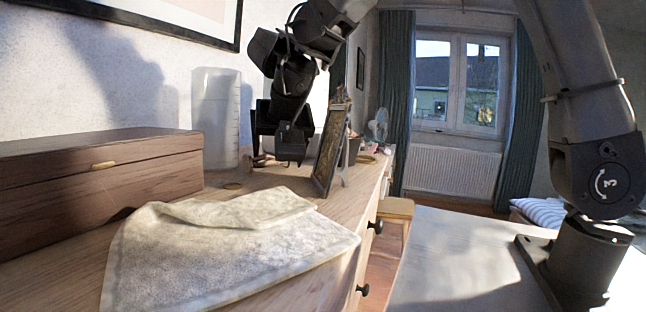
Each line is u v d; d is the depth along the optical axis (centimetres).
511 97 203.2
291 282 14.2
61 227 13.3
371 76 271.8
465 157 228.3
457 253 20.8
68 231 13.8
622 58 124.7
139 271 12.3
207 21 50.2
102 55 30.4
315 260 16.1
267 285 13.3
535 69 166.3
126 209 19.5
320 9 25.2
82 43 26.6
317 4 25.3
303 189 33.3
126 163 19.4
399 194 257.1
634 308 7.9
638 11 88.8
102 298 9.3
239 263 15.1
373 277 128.5
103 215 17.1
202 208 20.5
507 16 181.2
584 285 10.0
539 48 13.1
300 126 38.7
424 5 221.9
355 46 206.9
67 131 27.1
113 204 18.1
